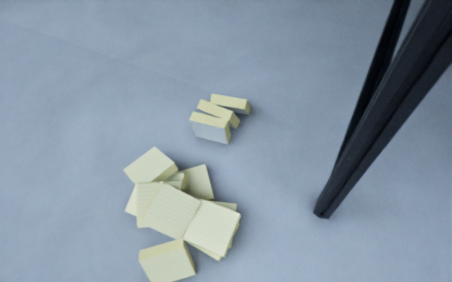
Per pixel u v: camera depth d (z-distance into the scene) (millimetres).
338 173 542
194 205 745
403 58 290
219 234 720
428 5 246
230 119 860
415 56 283
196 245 736
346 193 597
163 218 716
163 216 716
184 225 733
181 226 731
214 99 889
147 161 823
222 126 840
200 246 716
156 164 806
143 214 721
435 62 279
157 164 805
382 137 403
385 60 748
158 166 798
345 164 505
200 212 749
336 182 576
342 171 530
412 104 333
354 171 514
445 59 272
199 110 905
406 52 284
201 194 830
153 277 729
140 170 805
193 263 764
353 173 520
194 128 898
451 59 270
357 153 462
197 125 873
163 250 703
